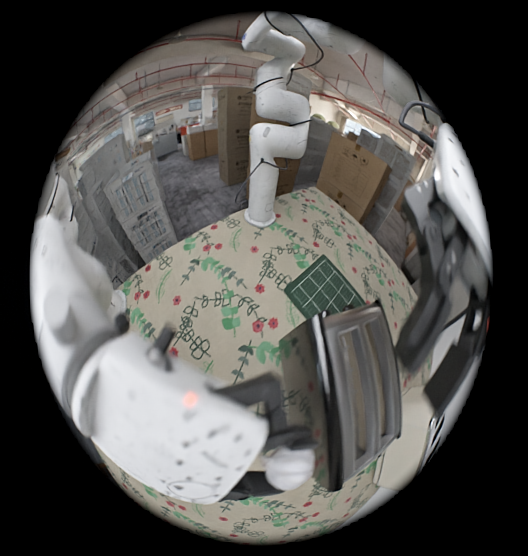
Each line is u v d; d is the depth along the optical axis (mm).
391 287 444
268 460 68
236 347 302
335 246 504
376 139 1038
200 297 350
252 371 280
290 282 401
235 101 1226
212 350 292
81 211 368
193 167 2933
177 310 324
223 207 2020
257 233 484
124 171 749
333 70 1355
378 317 160
